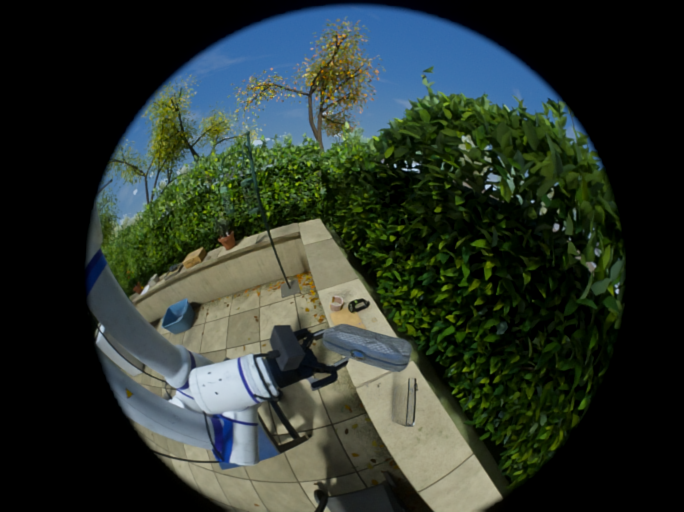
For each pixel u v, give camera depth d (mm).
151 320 912
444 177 353
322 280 922
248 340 1117
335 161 1173
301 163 1377
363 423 687
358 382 495
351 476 365
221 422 135
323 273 969
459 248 438
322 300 806
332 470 399
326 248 1191
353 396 840
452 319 541
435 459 211
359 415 734
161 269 1142
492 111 163
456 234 440
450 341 608
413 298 780
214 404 119
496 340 374
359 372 526
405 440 302
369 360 270
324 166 1306
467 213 365
